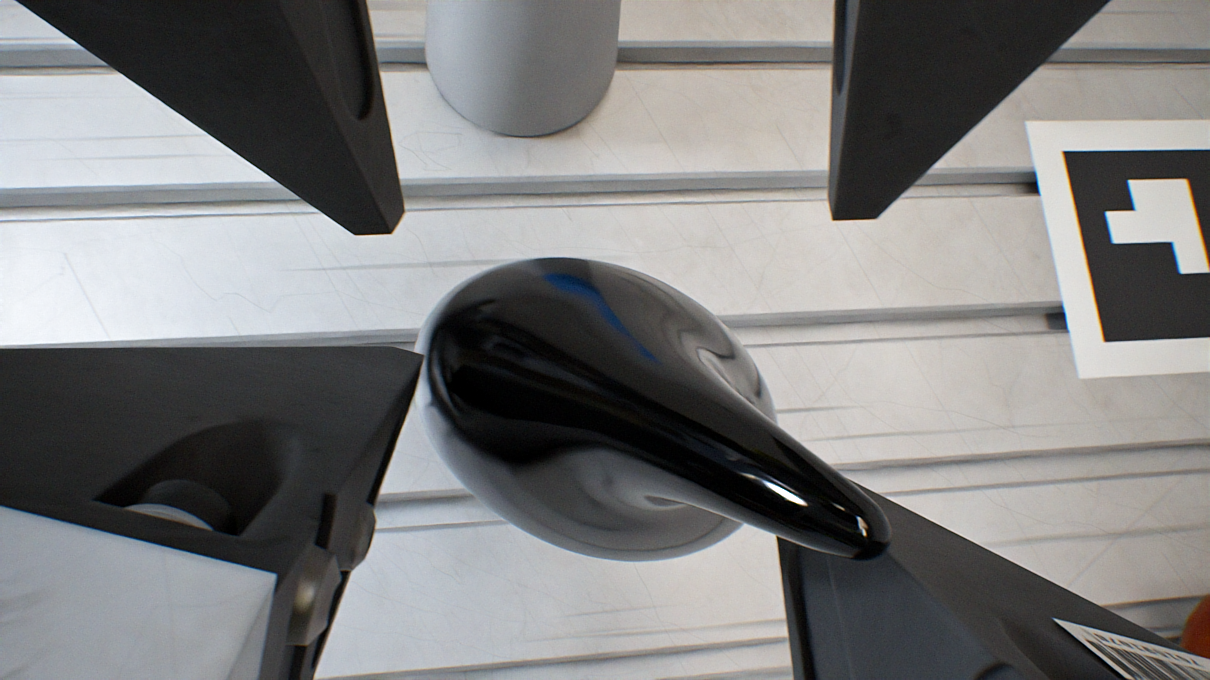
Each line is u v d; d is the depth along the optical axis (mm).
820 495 69
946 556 84
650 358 88
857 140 76
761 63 314
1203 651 249
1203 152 312
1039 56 67
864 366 277
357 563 75
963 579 78
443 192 284
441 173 277
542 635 246
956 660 65
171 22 71
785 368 274
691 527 105
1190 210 305
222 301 259
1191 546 275
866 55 68
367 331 262
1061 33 65
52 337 251
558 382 92
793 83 299
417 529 250
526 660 244
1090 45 319
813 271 283
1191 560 274
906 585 75
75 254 257
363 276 266
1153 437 283
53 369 62
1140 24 323
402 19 288
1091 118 310
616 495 92
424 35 288
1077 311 290
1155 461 294
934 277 288
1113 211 301
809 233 286
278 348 87
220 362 77
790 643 94
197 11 70
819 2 309
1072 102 311
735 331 288
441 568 248
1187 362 291
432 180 276
